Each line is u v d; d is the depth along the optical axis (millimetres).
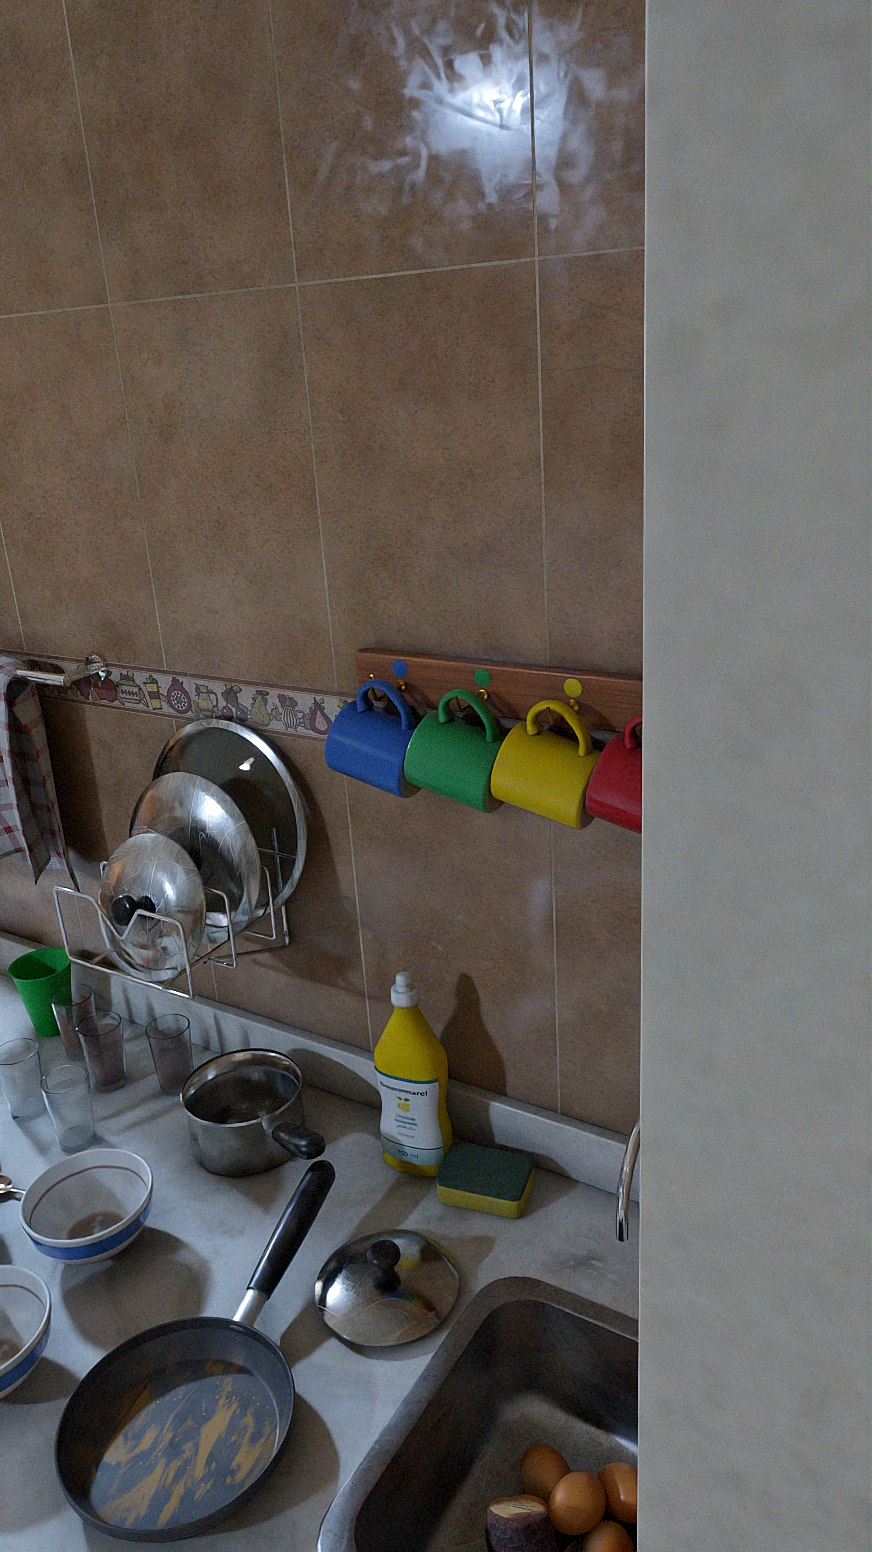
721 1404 149
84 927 1559
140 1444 933
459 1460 1010
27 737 1443
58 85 1090
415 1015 1164
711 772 118
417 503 1036
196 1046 1480
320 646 1157
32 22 1081
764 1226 135
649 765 122
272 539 1142
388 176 941
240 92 988
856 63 90
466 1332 1022
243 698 1241
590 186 857
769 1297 138
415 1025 1162
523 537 990
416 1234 1123
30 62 1099
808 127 93
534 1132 1207
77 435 1239
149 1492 893
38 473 1294
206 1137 1227
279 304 1042
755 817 117
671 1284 146
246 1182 1230
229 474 1143
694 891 124
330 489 1083
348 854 1238
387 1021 1297
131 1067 1445
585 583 973
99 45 1049
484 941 1176
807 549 105
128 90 1049
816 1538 148
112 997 1549
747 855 119
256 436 1108
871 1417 136
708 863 122
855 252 95
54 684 1307
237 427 1117
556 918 1115
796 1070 125
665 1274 146
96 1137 1318
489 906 1156
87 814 1466
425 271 953
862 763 109
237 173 1017
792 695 111
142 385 1164
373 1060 1311
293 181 990
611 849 1053
